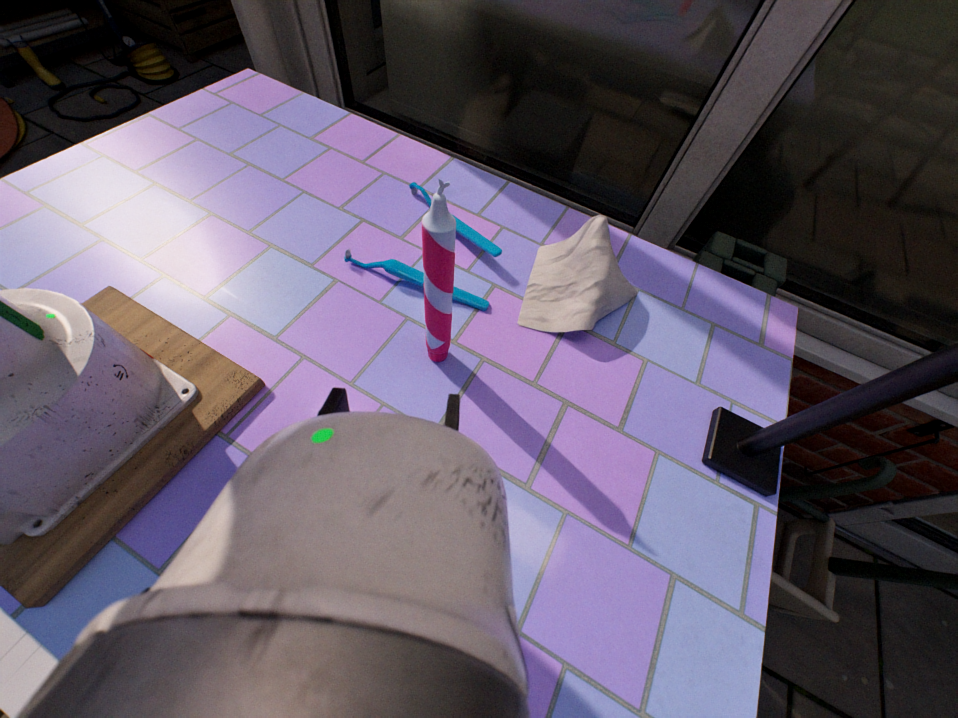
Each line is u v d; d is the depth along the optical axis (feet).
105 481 0.878
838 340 2.423
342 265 1.341
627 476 1.054
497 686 0.174
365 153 1.689
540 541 0.946
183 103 1.742
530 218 1.576
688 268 1.517
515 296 1.349
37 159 5.384
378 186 1.582
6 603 0.782
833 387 2.583
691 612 0.900
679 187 2.194
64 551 0.802
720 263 1.939
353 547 0.215
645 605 0.898
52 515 0.816
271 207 1.454
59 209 1.341
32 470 0.737
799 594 2.776
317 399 1.077
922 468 2.720
